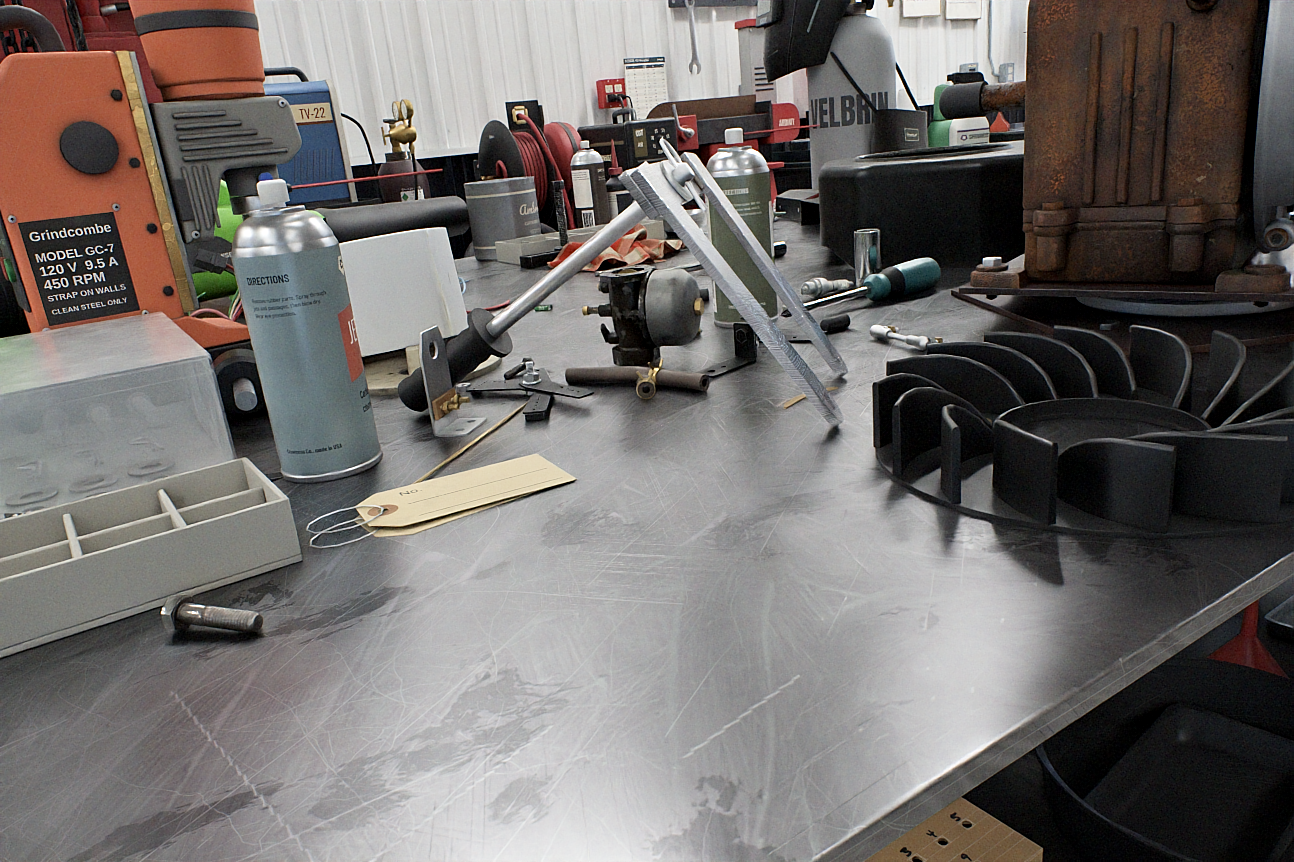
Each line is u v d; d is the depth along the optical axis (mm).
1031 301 869
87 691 376
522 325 1040
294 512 547
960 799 1047
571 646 372
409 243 866
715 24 4214
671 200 560
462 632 391
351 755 318
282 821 289
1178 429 531
